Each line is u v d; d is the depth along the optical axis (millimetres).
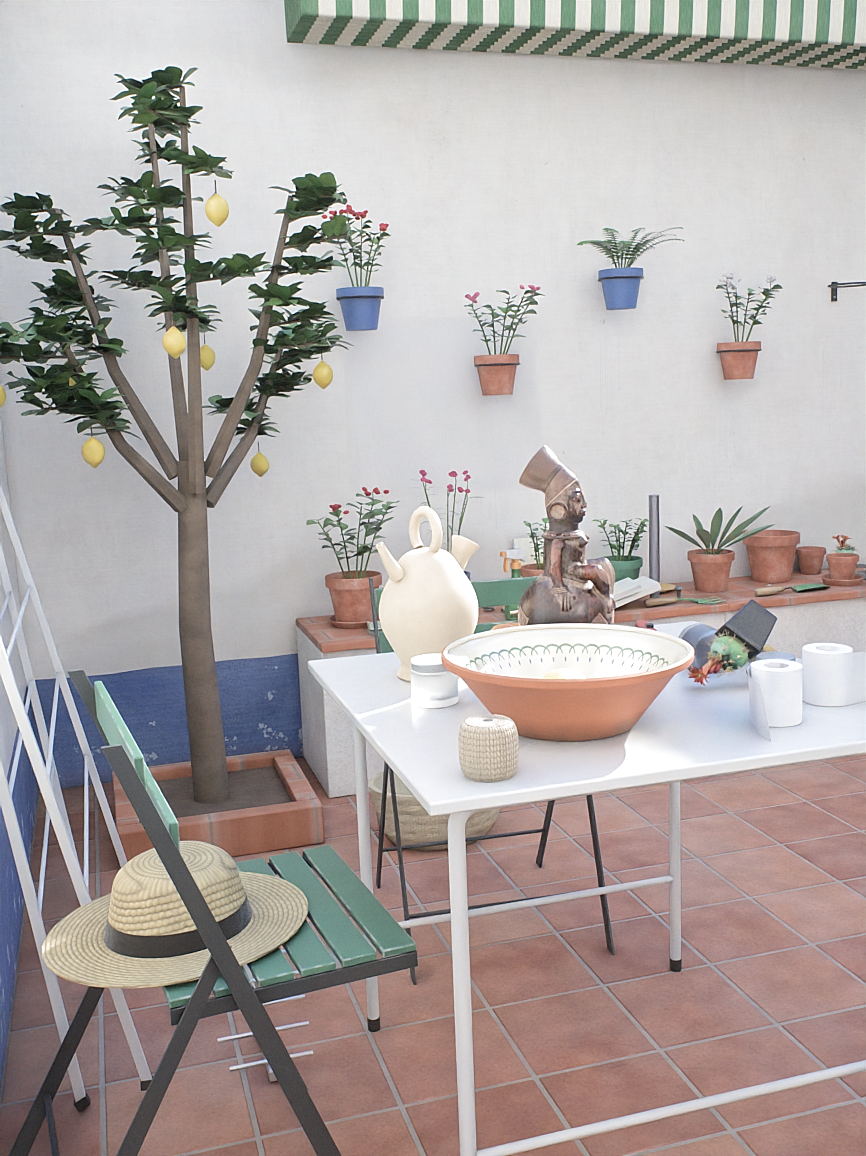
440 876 2878
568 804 3338
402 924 2181
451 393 3835
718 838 3049
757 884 2763
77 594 3581
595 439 4008
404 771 1482
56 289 3190
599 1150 1827
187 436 3183
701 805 3290
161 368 3556
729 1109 1917
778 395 4191
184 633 3149
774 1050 2080
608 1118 1906
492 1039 2149
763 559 4075
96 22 3364
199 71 3464
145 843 2975
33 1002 2349
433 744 1589
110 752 1368
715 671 1806
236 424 3097
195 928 1577
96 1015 2292
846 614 3901
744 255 4071
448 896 2763
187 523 3113
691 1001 2254
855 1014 2187
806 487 4281
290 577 3767
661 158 3929
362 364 3734
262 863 1879
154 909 1565
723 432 4148
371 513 3474
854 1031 2131
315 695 3540
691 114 3938
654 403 4053
